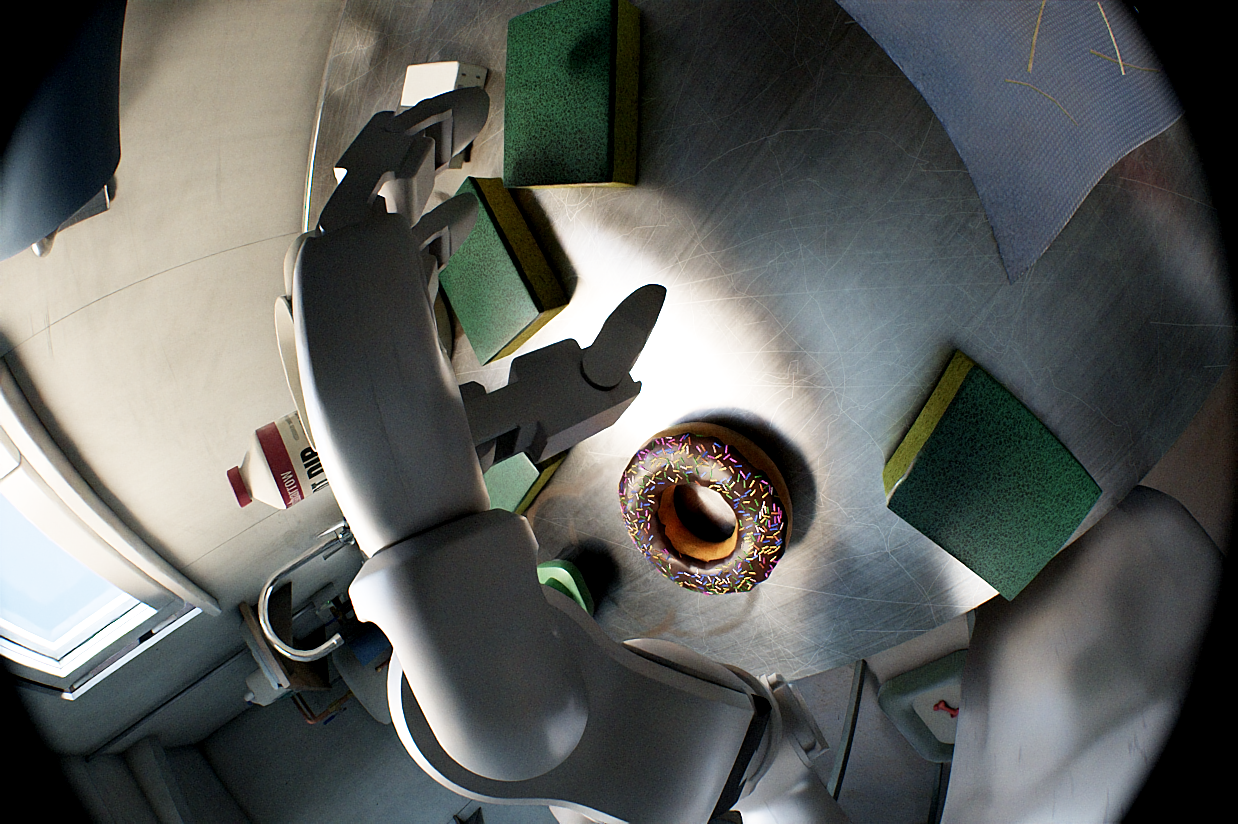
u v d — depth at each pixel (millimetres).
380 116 99
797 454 188
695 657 95
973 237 104
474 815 1456
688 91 153
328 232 78
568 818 71
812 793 130
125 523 244
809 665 225
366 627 1586
